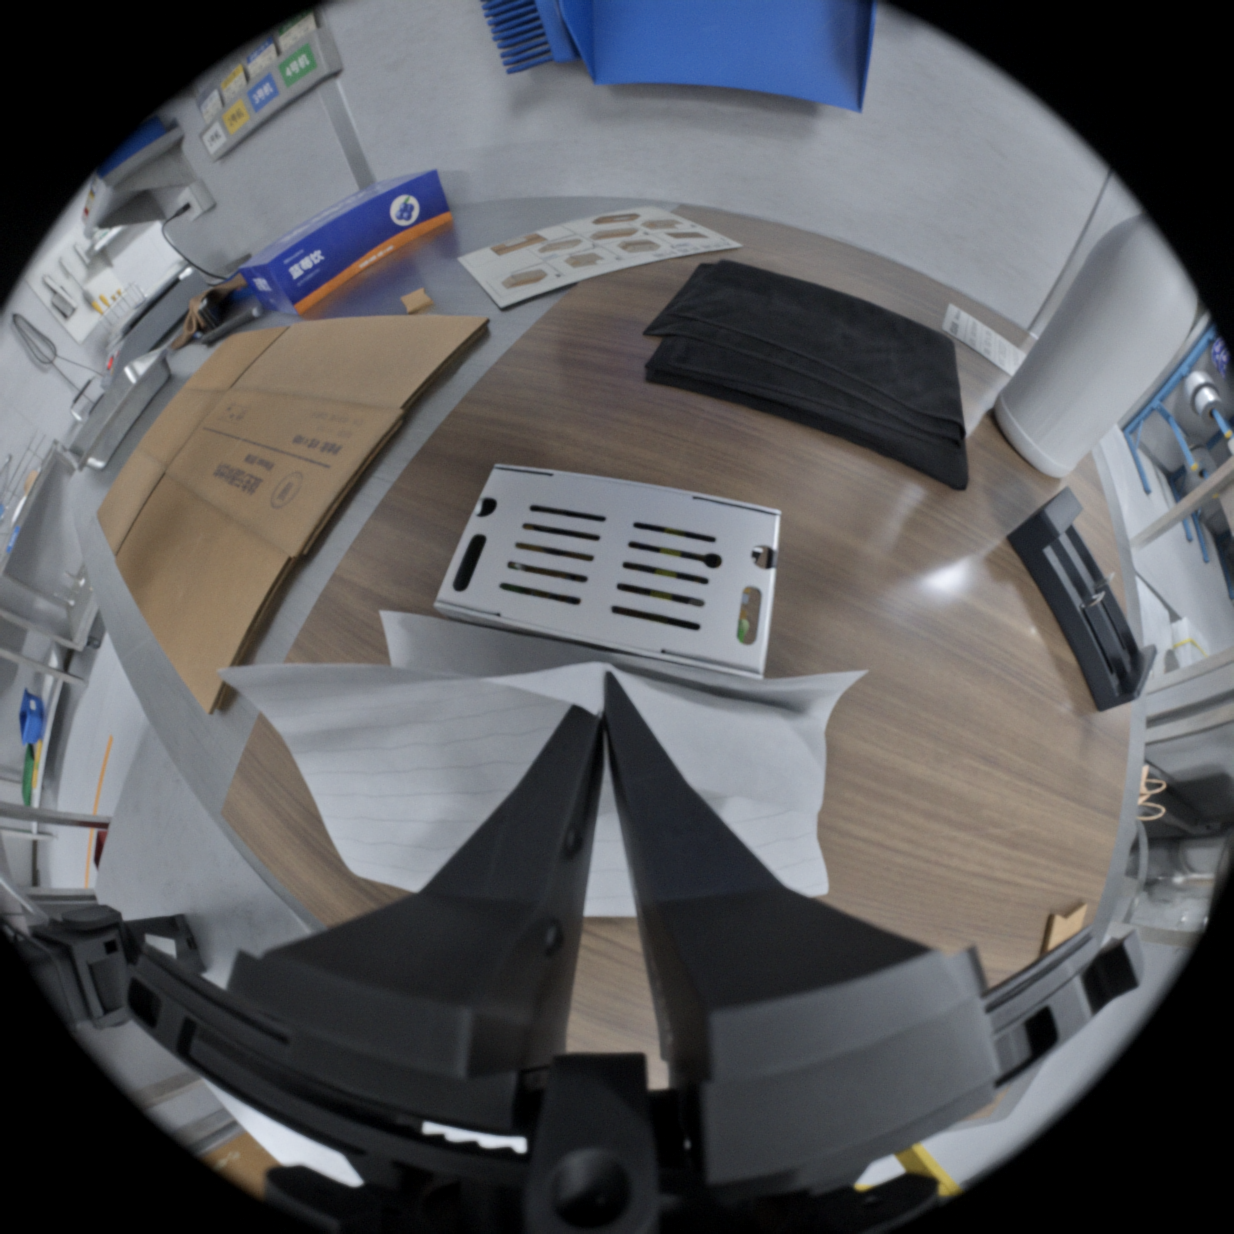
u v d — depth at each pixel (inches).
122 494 9.27
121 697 41.92
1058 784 4.17
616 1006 4.04
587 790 2.75
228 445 8.53
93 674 44.58
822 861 4.08
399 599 6.32
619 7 3.57
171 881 7.28
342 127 9.76
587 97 8.45
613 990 4.13
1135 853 19.88
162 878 7.29
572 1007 4.06
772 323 7.69
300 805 5.24
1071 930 2.97
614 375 7.72
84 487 11.69
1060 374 4.37
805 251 9.95
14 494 23.88
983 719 4.82
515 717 4.02
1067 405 4.58
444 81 7.78
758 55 4.32
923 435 6.43
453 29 4.91
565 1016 2.17
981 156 4.39
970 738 4.76
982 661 5.13
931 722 4.94
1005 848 4.04
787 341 7.42
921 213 8.00
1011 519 5.94
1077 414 4.47
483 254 11.11
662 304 8.67
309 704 2.92
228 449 8.45
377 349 8.93
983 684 5.00
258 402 9.07
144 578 7.26
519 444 7.22
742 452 6.77
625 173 11.78
